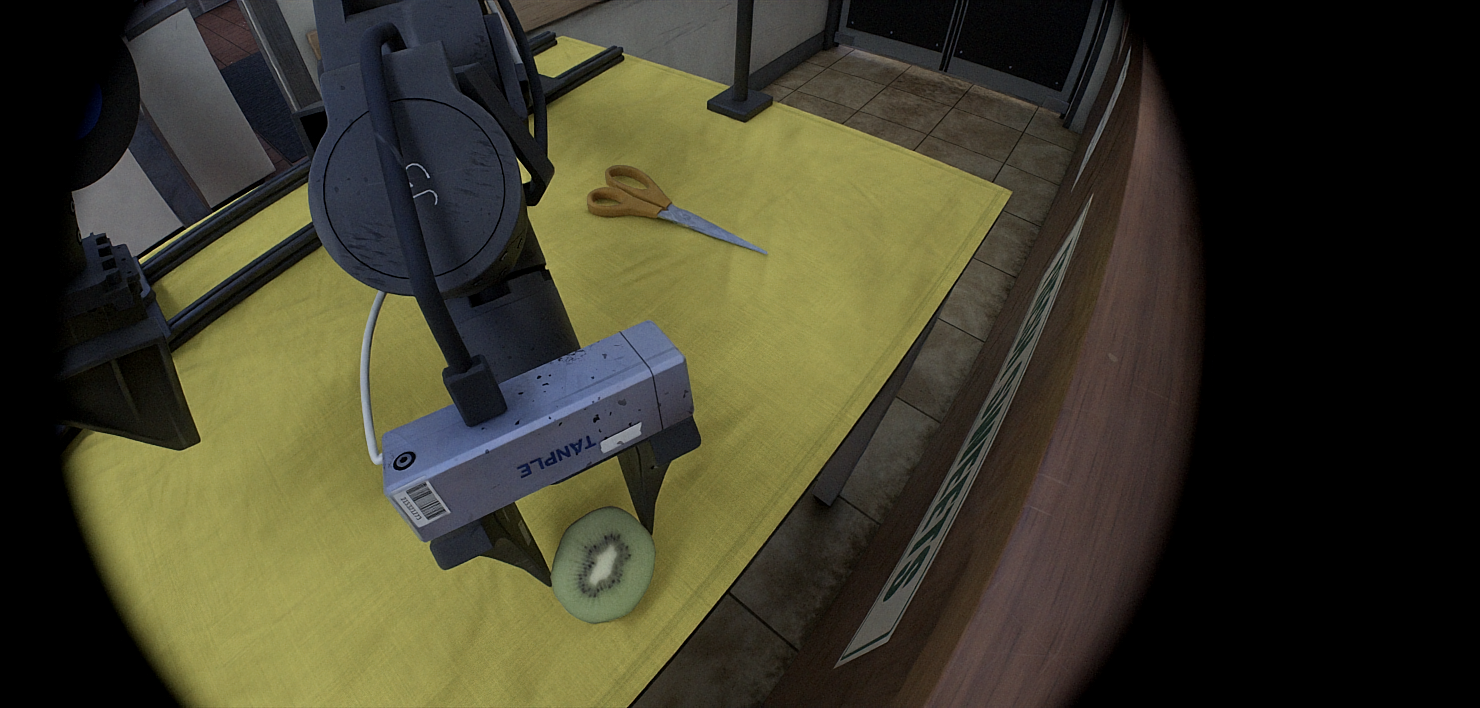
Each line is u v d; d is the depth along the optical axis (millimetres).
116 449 372
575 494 325
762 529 300
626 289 440
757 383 367
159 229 1726
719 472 326
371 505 330
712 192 520
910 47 2233
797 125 593
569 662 262
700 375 376
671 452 195
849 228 467
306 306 463
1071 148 1814
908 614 302
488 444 134
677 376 149
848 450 864
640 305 427
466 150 135
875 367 367
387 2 213
